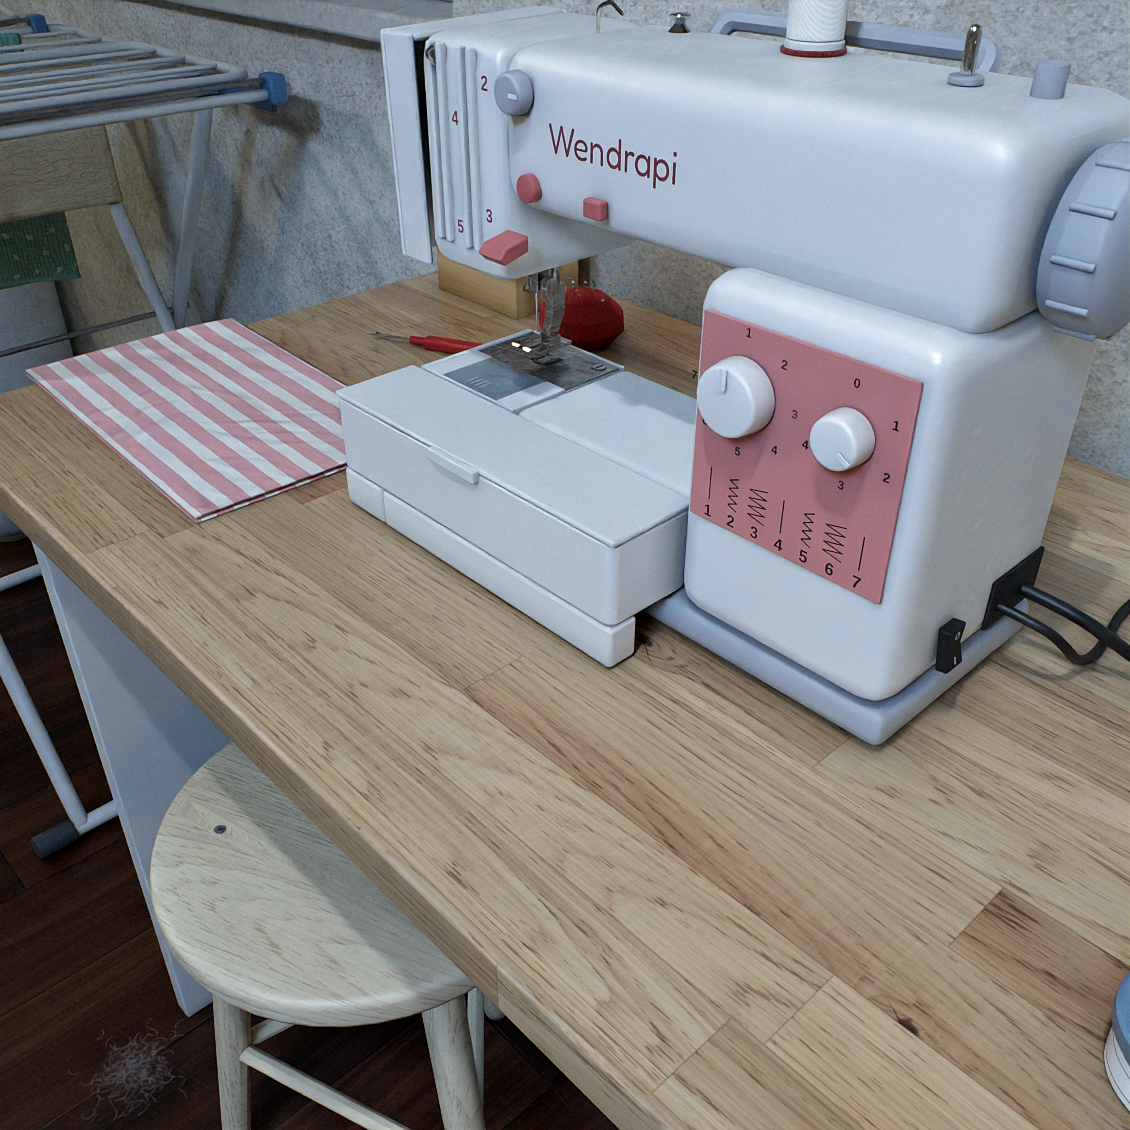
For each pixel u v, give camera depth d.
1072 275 0.391
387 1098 1.147
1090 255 0.384
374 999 0.723
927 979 0.409
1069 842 0.465
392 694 0.546
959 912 0.435
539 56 0.520
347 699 0.543
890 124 0.402
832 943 0.423
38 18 1.592
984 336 0.417
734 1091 0.373
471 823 0.474
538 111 0.526
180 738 1.056
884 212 0.412
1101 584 0.625
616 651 0.556
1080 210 0.384
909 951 0.420
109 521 0.685
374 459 0.656
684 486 0.562
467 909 0.436
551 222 0.595
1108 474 0.733
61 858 1.418
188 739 1.063
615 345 0.920
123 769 1.025
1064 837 0.467
